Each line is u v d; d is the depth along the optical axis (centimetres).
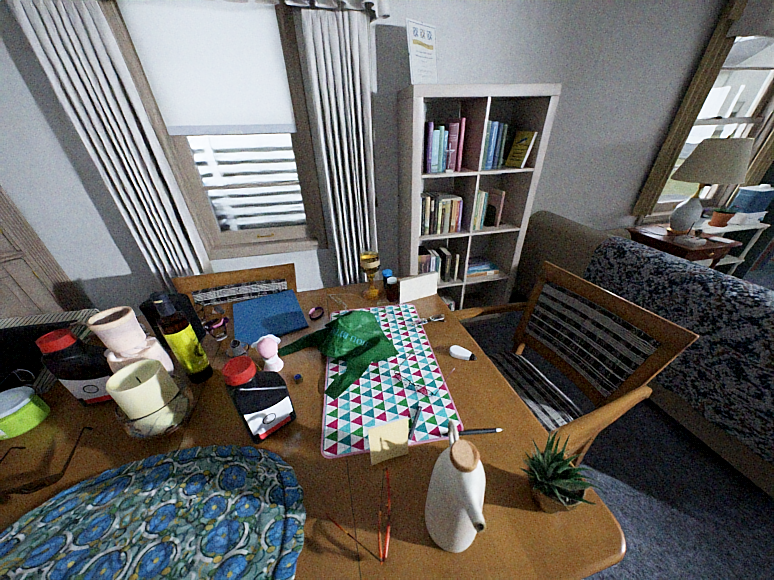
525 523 50.3
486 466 58.6
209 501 53.9
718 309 110.9
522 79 166.8
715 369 114.8
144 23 124.4
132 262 170.4
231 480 56.9
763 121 225.5
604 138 197.5
